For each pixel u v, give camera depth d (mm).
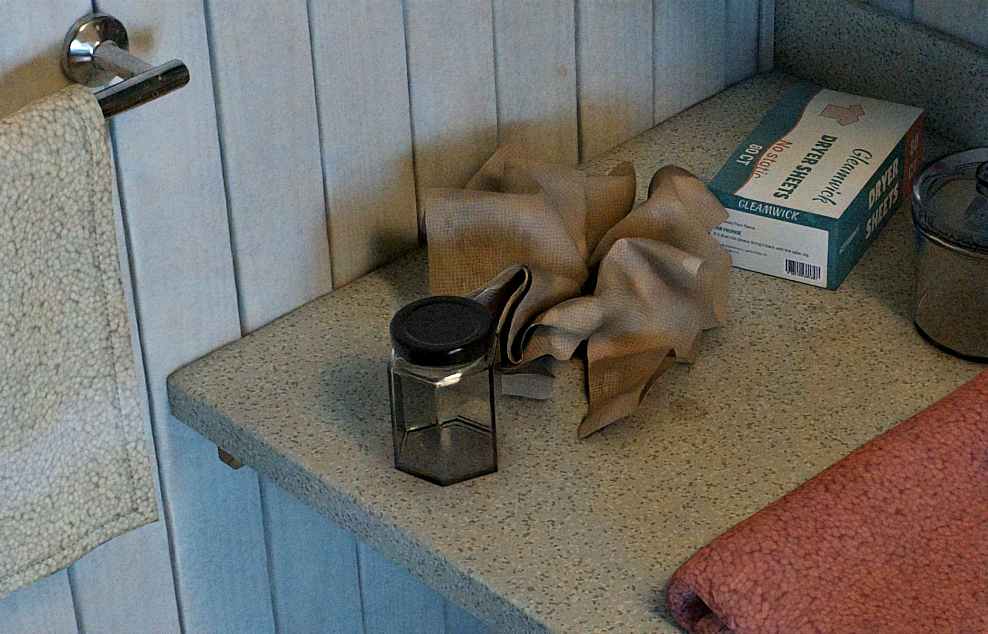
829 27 1985
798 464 1595
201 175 1669
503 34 1822
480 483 1592
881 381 1668
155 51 1601
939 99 1928
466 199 1708
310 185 1742
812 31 2001
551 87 1881
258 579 1860
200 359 1725
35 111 1459
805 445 1612
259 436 1647
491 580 1510
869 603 1424
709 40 1992
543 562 1522
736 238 1778
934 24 1926
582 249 1737
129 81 1504
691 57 1985
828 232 1738
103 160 1486
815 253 1752
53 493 1560
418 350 1543
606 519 1555
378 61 1743
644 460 1605
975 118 1909
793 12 2009
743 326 1731
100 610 1756
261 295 1750
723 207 1767
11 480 1528
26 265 1474
